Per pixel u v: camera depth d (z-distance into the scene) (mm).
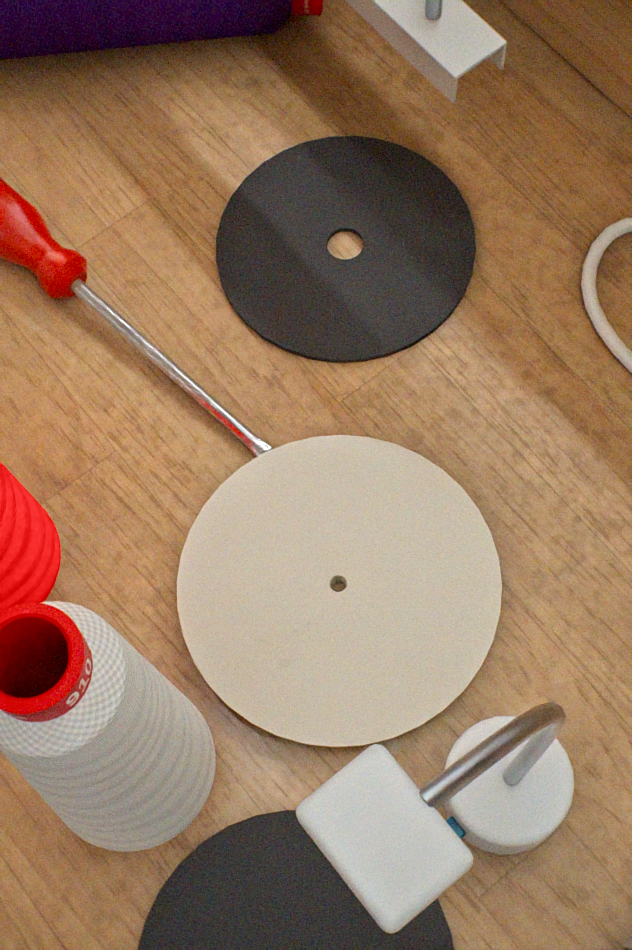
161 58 610
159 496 527
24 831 480
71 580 515
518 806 443
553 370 540
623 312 549
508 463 526
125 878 472
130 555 518
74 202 582
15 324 560
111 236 574
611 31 557
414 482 514
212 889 465
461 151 583
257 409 540
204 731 455
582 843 469
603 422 531
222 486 517
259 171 580
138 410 542
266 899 463
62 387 547
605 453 526
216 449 534
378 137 588
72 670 328
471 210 571
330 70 603
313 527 509
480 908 463
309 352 545
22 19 570
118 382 547
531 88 594
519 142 583
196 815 460
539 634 499
